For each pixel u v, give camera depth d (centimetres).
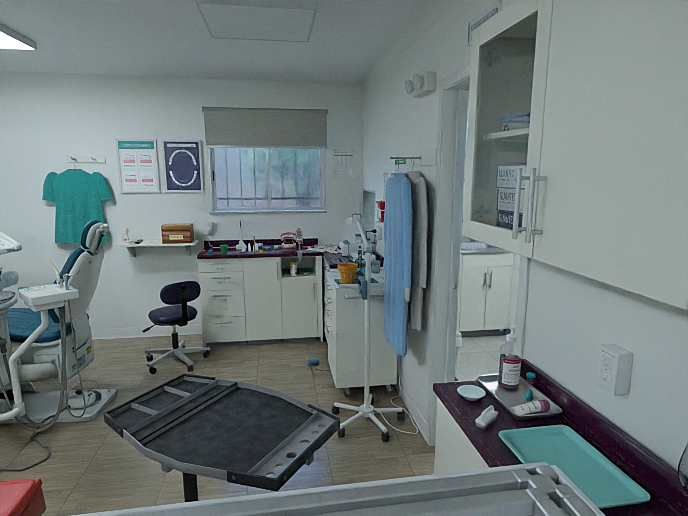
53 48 318.0
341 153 451.4
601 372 119.8
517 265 440.2
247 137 430.8
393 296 277.0
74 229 418.8
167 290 355.9
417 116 279.9
